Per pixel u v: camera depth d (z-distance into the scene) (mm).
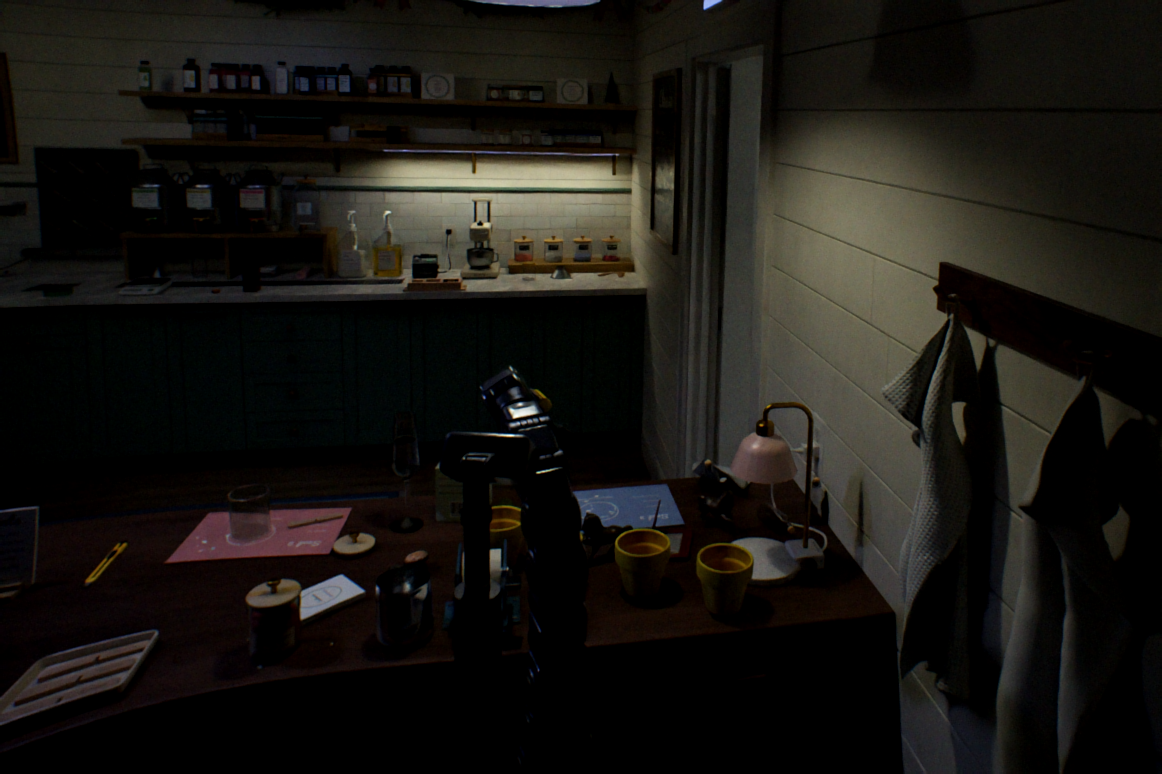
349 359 4100
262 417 4044
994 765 1202
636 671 1480
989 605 1217
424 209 4662
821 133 1888
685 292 3309
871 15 1629
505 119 4722
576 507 992
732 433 3365
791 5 2095
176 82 4333
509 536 1596
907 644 1318
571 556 976
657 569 1532
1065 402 1055
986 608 1225
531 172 4790
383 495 3849
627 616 1483
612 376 4412
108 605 1482
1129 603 942
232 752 1343
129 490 3814
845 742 1693
